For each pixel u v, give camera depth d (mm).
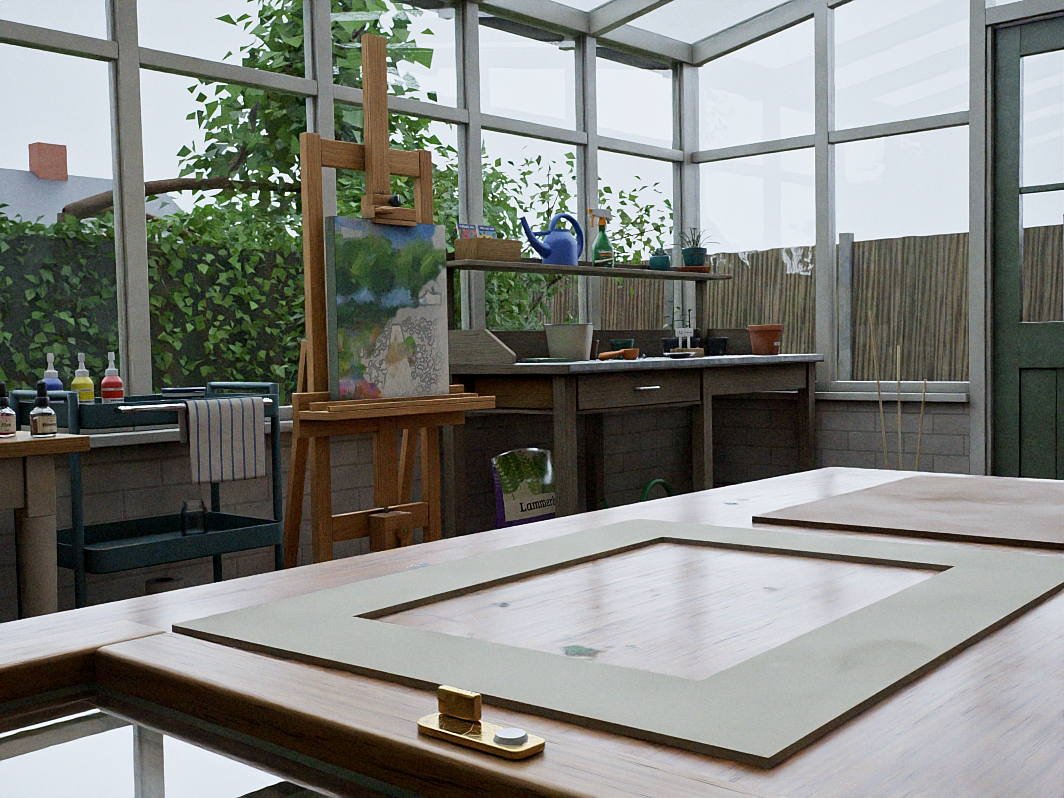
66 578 2967
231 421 2679
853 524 575
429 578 464
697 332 4915
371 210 3134
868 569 477
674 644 364
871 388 4529
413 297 3255
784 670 325
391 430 3256
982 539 534
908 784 247
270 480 3418
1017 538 526
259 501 3391
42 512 2244
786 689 307
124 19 3081
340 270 3063
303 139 3073
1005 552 496
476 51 4046
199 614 420
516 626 392
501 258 3854
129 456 3088
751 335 4555
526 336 4137
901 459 4344
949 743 271
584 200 4522
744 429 4885
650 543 546
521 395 3692
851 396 4528
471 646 357
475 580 458
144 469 3120
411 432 3472
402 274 3223
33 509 2231
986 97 4179
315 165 3088
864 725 285
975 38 4181
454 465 3812
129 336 3113
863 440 4536
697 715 287
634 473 4725
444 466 3841
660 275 4487
